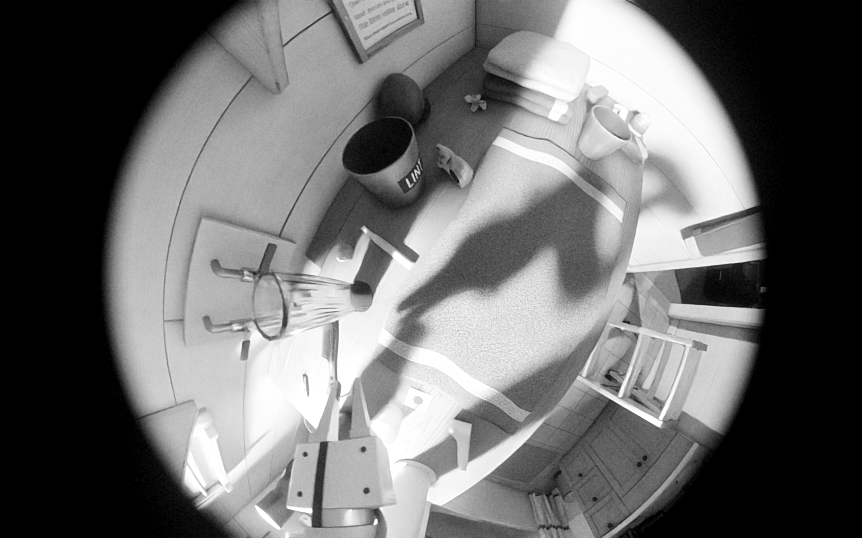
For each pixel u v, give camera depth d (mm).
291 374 356
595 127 204
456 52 334
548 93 232
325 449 111
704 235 239
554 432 960
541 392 258
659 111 176
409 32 197
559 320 267
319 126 229
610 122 207
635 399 821
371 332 326
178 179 74
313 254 365
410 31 196
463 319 296
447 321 300
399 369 305
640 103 208
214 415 187
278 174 217
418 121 350
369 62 204
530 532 550
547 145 288
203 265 142
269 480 501
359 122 295
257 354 322
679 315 704
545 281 278
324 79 171
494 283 292
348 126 281
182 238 106
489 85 285
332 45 133
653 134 247
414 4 138
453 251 308
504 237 295
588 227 269
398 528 128
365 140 245
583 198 274
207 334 167
